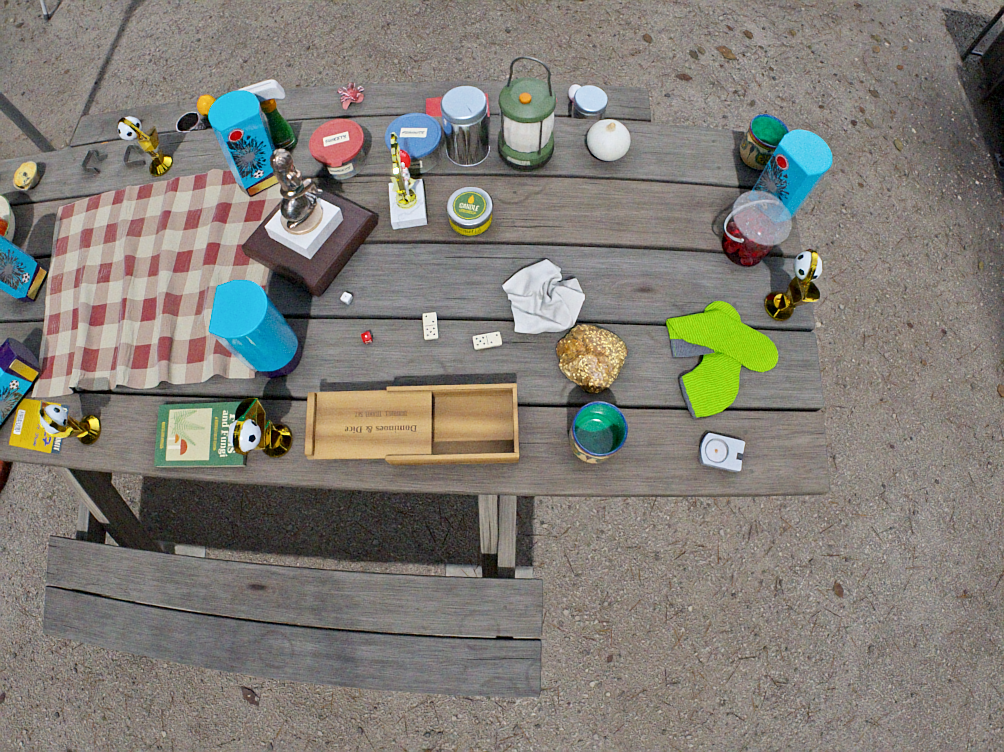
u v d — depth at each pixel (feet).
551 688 5.261
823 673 5.251
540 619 4.091
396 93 5.356
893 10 7.890
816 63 7.415
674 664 5.316
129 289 3.620
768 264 3.734
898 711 5.099
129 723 5.033
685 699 5.218
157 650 3.963
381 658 4.004
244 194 3.870
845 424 5.964
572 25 7.487
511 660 4.010
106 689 5.122
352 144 3.720
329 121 3.771
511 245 3.754
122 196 3.891
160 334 3.502
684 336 3.552
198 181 3.908
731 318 3.593
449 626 4.074
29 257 3.498
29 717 4.982
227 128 3.215
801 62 7.406
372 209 3.828
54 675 5.128
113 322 3.609
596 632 5.408
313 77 7.230
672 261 3.730
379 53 7.336
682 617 5.441
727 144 4.000
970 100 7.379
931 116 7.233
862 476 5.808
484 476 3.355
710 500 5.753
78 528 4.328
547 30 7.453
